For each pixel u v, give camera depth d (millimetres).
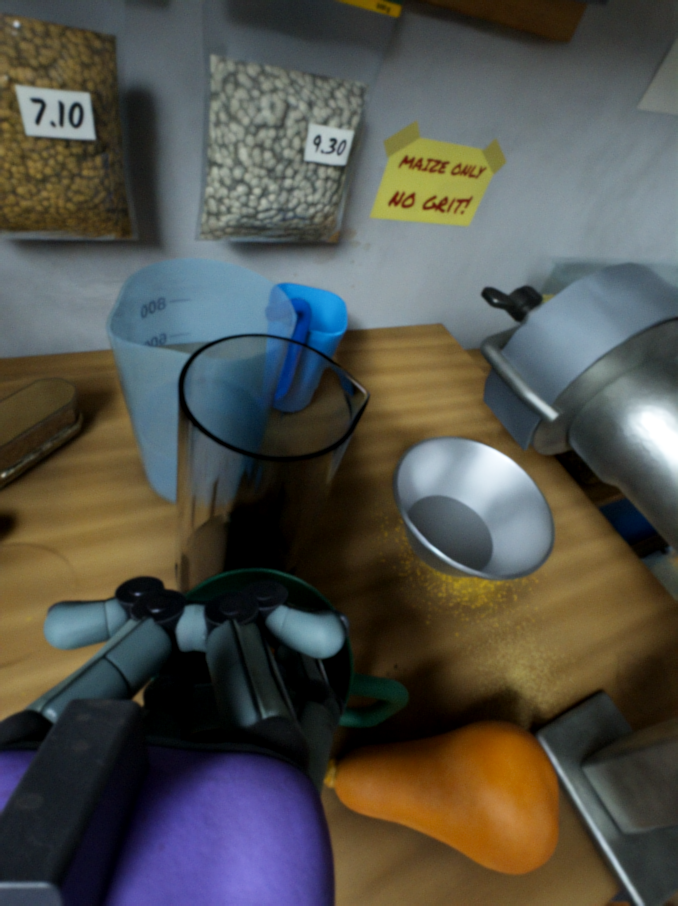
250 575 255
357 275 536
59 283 409
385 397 513
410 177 470
